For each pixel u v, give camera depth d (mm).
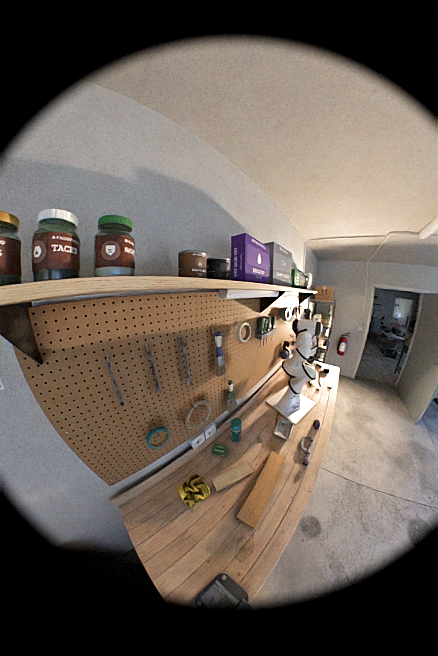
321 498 673
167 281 227
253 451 640
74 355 238
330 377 1302
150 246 368
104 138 150
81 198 186
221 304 620
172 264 438
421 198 336
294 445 653
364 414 1513
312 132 279
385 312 5377
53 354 196
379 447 957
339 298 2475
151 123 209
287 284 828
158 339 423
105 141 156
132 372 365
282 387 1218
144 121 191
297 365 906
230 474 500
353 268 2178
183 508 329
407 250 1048
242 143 390
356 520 387
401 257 1317
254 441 706
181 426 537
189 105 196
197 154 376
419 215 467
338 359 2645
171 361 470
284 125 276
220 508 346
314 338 1033
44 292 93
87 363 264
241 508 333
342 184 537
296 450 619
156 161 287
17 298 67
